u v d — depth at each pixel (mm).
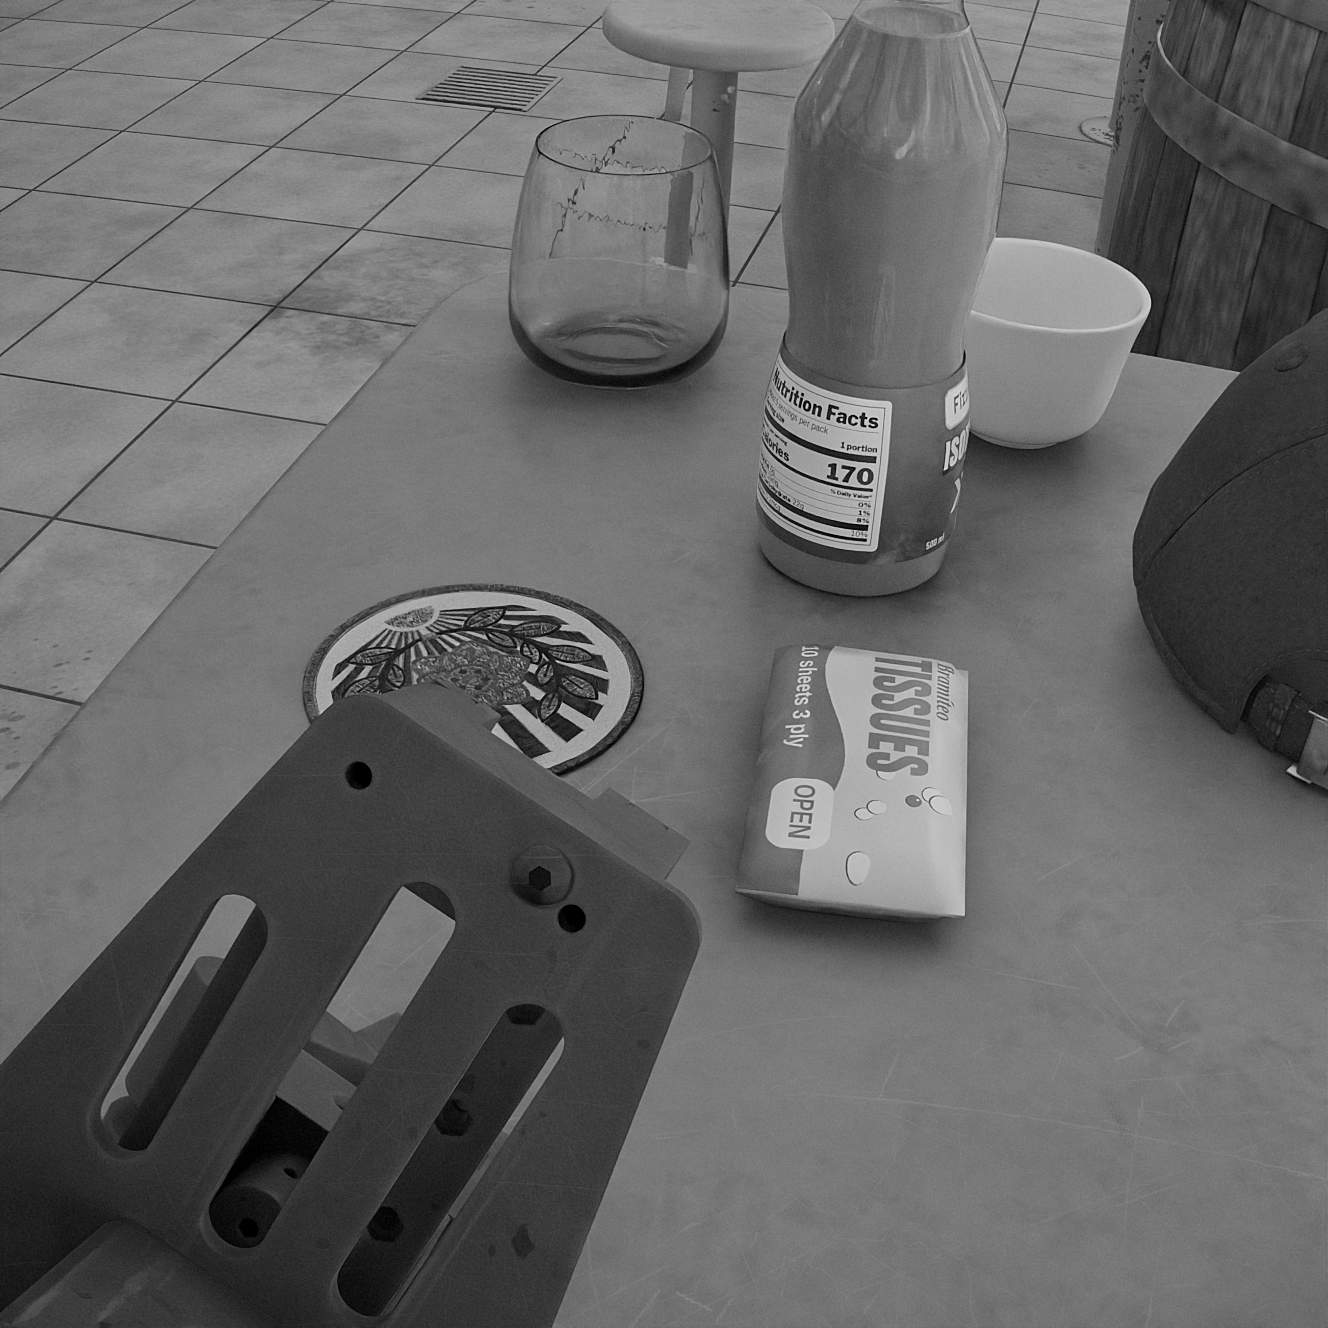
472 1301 170
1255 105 1239
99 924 433
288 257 2576
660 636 548
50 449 2087
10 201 2722
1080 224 2872
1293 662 559
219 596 552
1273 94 1222
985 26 3825
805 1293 361
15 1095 173
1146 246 1394
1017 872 471
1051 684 541
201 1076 171
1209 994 438
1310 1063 420
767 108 3245
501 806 166
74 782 475
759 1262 366
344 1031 251
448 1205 185
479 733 177
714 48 2069
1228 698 523
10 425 2131
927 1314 358
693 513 608
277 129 3028
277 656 528
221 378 2255
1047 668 547
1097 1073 415
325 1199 170
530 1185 168
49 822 462
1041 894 464
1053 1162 392
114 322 2376
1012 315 686
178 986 418
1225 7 1260
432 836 166
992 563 594
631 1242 369
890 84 478
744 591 571
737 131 3128
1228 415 540
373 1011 417
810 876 442
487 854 166
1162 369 726
